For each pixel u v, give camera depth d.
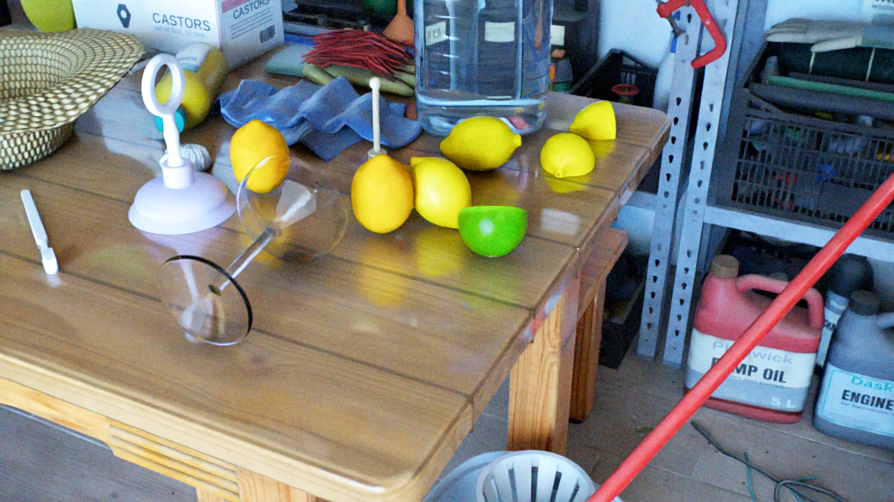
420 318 0.817
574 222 0.961
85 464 1.750
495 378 0.767
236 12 1.312
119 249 0.916
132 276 0.875
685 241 1.845
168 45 1.337
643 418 1.857
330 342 0.788
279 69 1.306
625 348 2.029
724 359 1.200
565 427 1.475
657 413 1.870
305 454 0.675
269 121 1.153
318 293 0.850
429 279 0.870
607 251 1.582
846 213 1.699
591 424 1.843
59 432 1.825
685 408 1.192
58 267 0.888
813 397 1.911
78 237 0.936
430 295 0.847
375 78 1.000
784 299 1.205
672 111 1.733
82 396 0.755
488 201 0.999
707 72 1.671
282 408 0.717
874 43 1.725
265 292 0.852
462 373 0.752
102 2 1.350
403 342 0.788
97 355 0.773
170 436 0.727
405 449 0.678
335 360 0.767
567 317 1.331
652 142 1.130
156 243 0.926
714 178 1.892
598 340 1.755
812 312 1.744
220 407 0.718
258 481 0.756
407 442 0.685
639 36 2.109
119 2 1.337
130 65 1.057
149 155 1.097
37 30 1.480
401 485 0.655
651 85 2.100
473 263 0.894
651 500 1.672
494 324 0.809
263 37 1.383
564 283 0.895
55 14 1.429
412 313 0.824
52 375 0.762
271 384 0.741
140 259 0.901
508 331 0.801
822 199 1.707
